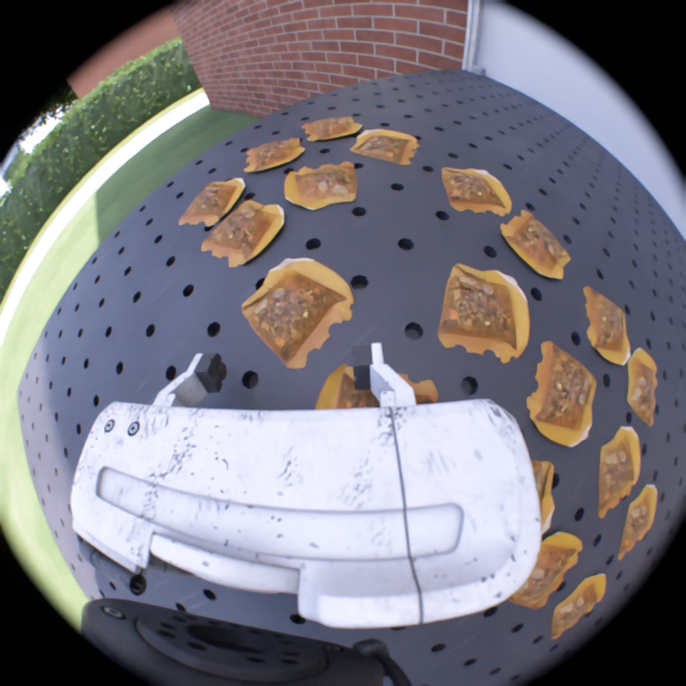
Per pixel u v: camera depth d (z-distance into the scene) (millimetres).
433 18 314
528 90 306
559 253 177
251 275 197
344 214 206
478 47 277
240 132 283
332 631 113
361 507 68
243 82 1290
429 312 174
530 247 177
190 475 78
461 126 248
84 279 236
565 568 101
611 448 124
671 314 142
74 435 173
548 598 94
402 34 452
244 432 91
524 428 145
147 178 1593
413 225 197
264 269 197
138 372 184
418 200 205
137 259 225
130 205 1491
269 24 617
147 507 69
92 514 59
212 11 515
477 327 164
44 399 192
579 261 175
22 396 202
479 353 162
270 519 69
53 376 199
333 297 182
